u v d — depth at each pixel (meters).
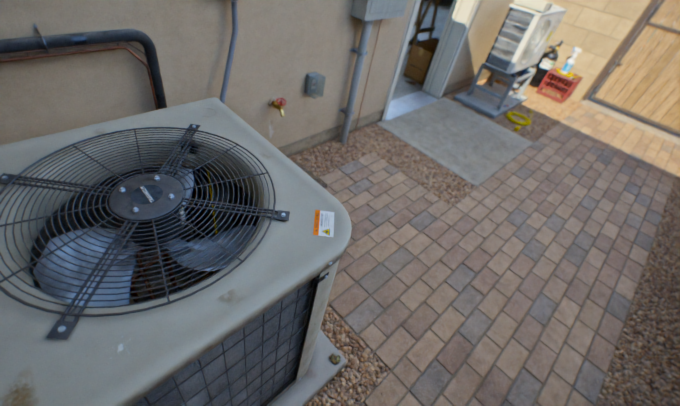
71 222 1.038
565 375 1.534
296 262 0.717
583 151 3.218
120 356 0.533
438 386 1.414
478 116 3.445
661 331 1.796
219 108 1.132
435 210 2.251
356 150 2.646
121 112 1.464
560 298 1.859
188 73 1.569
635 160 3.244
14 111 1.208
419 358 1.491
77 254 0.774
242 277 0.669
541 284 1.911
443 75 3.454
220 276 0.663
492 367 1.512
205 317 0.600
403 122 3.106
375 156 2.622
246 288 0.654
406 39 2.582
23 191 0.752
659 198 2.793
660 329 1.806
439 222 2.168
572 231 2.302
